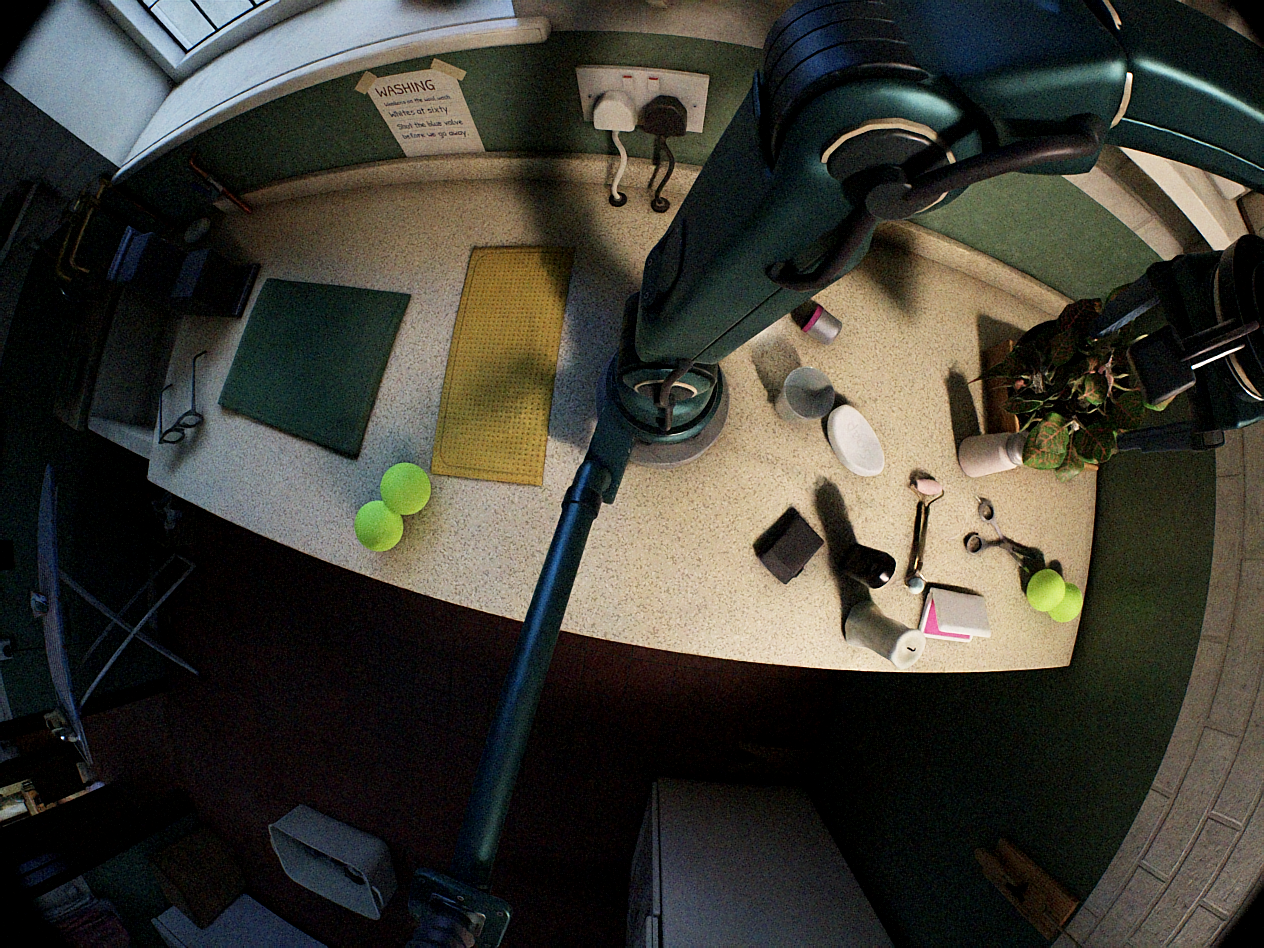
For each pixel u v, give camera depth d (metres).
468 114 0.430
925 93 0.060
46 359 0.602
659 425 0.362
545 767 1.319
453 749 1.328
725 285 0.156
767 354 0.521
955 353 0.518
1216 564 0.225
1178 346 0.070
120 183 0.357
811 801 1.165
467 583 0.501
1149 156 0.088
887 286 0.528
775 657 0.486
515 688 0.254
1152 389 0.083
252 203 0.561
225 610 1.384
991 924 0.324
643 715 1.336
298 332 0.534
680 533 0.503
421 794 1.306
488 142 0.489
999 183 0.349
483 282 0.534
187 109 0.308
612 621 0.494
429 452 0.517
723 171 0.139
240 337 0.544
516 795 1.308
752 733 1.321
